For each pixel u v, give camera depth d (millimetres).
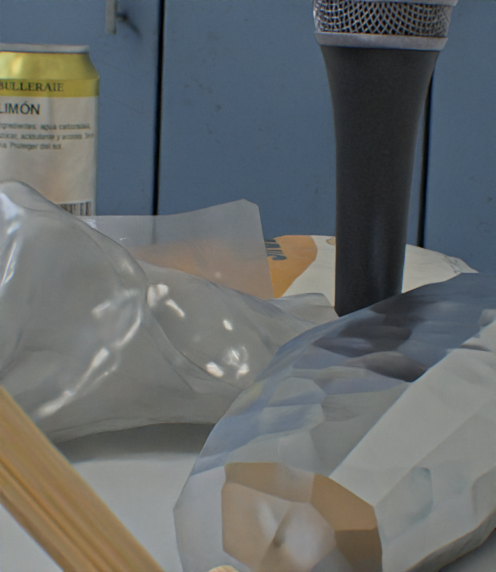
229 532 336
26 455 214
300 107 1636
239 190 1666
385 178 547
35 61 767
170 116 1672
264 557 333
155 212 1705
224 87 1653
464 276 483
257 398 361
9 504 217
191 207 1683
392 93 538
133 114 1682
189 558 342
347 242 555
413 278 654
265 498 331
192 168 1675
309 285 636
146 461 449
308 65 1627
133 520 395
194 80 1659
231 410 363
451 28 1584
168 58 1663
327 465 327
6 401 211
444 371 366
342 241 557
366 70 536
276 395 356
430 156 1610
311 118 1635
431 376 361
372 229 550
